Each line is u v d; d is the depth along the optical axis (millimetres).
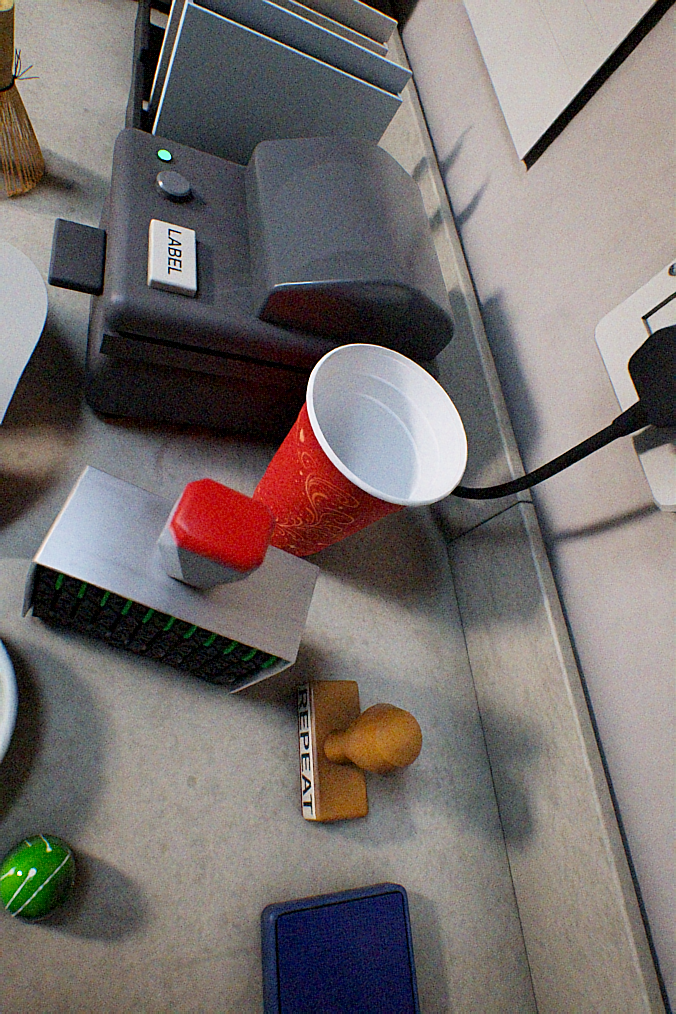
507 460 344
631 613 283
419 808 304
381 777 302
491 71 401
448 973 276
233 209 293
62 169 375
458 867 300
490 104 414
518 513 332
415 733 239
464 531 372
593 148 329
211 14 299
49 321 325
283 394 310
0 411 241
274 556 232
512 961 292
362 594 343
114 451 311
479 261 409
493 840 315
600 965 259
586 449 248
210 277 267
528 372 359
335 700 287
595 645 299
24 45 406
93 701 257
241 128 357
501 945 293
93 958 220
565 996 273
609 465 302
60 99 400
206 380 292
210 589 214
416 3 518
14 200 348
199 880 247
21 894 202
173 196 274
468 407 379
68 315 332
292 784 281
